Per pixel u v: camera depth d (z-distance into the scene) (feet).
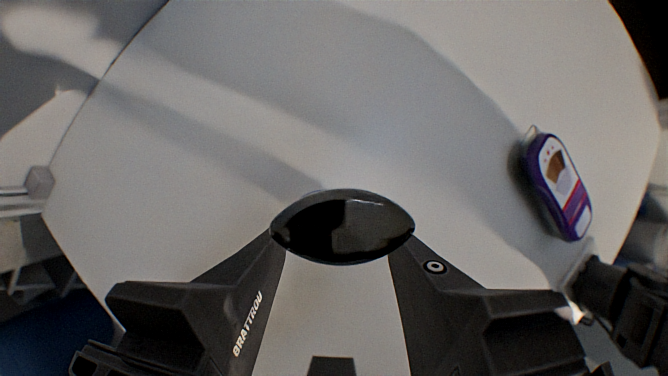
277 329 0.766
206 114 0.703
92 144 0.749
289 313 0.755
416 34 0.613
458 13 0.581
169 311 0.179
